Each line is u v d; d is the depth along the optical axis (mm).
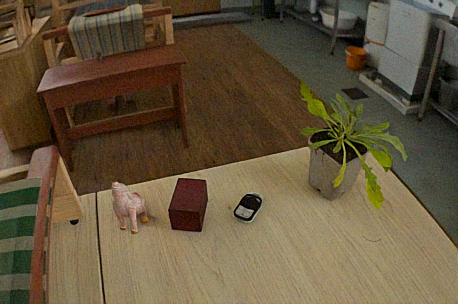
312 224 541
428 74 2132
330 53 3080
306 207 572
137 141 1962
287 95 2385
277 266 478
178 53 1650
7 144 1979
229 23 3916
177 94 1748
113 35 1749
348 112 554
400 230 515
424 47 1960
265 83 2542
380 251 485
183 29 3761
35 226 325
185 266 481
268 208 574
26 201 350
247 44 3270
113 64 1580
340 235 518
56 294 426
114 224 545
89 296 430
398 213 547
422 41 1941
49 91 1415
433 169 1701
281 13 3871
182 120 1782
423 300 399
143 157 1839
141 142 1953
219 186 620
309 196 593
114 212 568
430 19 1819
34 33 1822
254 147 1896
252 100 2328
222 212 569
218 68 2782
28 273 274
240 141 1943
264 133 2004
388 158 478
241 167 662
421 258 462
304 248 502
